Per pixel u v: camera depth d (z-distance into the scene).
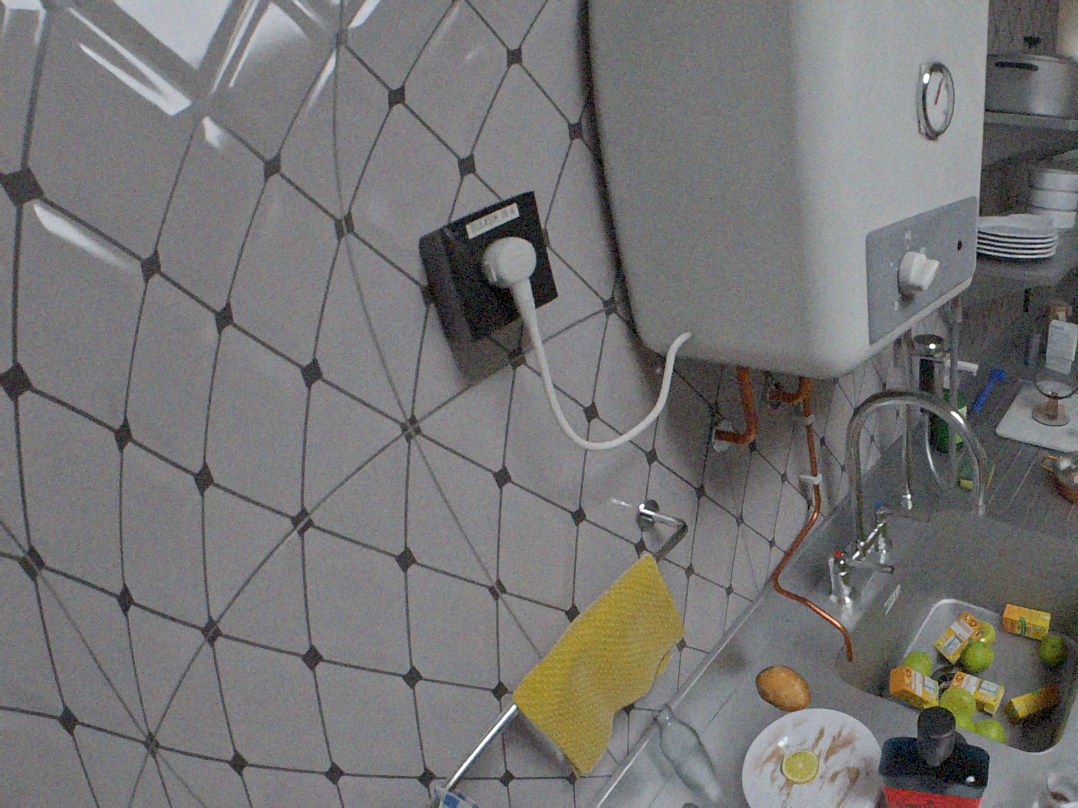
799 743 0.832
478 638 0.467
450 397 0.368
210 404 0.154
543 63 0.282
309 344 0.228
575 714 0.511
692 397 0.650
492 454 0.427
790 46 0.277
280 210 0.141
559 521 0.526
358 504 0.316
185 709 0.169
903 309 0.501
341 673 0.329
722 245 0.409
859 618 1.037
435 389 0.352
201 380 0.136
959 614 1.397
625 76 0.314
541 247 0.346
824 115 0.318
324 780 0.319
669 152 0.360
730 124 0.331
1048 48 1.246
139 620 0.112
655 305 0.476
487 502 0.438
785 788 0.783
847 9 0.266
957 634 1.274
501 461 0.439
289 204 0.147
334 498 0.293
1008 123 0.840
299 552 0.272
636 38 0.286
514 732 0.535
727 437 0.710
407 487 0.356
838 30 0.274
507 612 0.494
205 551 0.182
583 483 0.540
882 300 0.460
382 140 0.196
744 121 0.327
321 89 0.101
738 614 0.901
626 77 0.315
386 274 0.267
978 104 0.483
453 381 0.365
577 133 0.359
